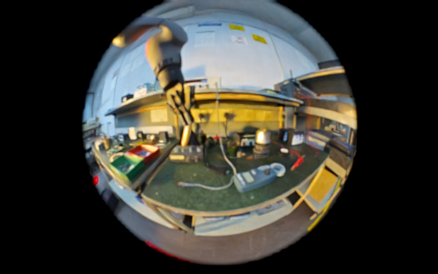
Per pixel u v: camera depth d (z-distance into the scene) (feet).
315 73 0.907
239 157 1.215
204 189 0.639
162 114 2.163
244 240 0.642
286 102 1.415
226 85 2.161
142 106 2.039
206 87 1.383
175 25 0.264
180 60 0.556
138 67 1.670
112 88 1.486
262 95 1.387
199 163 1.082
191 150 1.101
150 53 0.379
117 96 1.714
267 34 1.719
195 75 2.043
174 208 0.382
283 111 2.243
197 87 1.379
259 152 1.202
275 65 2.082
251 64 2.064
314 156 0.767
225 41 1.837
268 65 2.081
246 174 0.716
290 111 2.436
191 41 1.745
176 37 0.366
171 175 0.771
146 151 1.207
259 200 0.465
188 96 0.610
